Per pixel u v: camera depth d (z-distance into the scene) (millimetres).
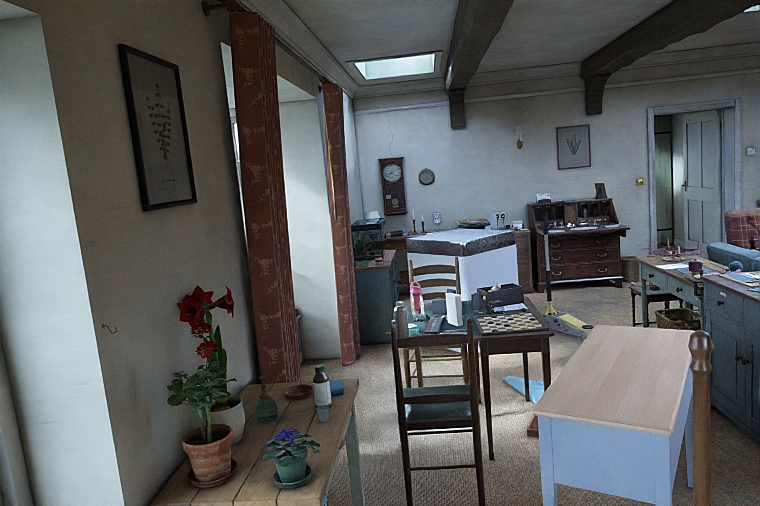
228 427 1780
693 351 1066
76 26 1506
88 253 1479
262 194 2553
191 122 2199
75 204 1441
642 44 4962
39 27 1369
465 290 4794
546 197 7084
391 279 5663
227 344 2384
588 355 2486
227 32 2700
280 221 2770
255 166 2533
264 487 1662
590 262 6789
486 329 3151
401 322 3090
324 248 5053
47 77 1386
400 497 2914
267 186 2558
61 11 1447
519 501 2784
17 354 1507
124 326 1619
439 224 7396
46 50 1377
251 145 2519
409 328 3354
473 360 2650
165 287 1882
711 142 7395
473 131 7180
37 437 1539
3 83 1398
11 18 1370
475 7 3068
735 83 6827
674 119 8818
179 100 2072
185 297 1842
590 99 6901
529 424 3472
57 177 1422
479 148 7206
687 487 2768
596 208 7032
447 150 7244
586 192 7172
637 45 5075
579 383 2198
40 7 1368
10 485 1504
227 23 2711
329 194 4745
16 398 1527
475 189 7288
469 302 3829
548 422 2007
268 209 2569
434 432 3165
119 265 1619
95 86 1571
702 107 6889
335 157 4714
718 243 4370
